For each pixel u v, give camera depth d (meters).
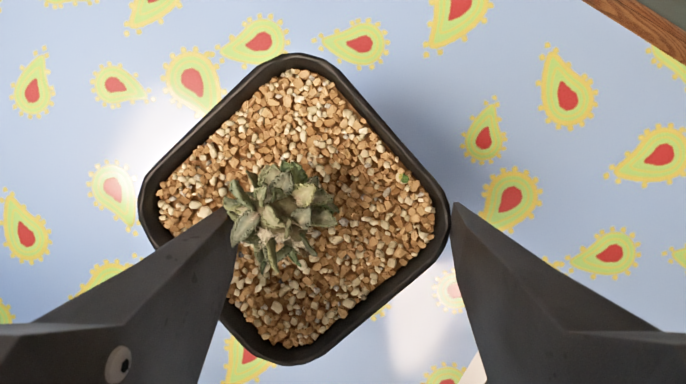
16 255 0.213
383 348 0.207
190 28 0.198
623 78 0.190
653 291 0.198
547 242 0.198
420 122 0.196
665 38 0.984
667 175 0.193
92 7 0.199
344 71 0.196
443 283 0.203
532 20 0.190
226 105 0.126
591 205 0.196
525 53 0.191
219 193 0.133
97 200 0.208
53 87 0.204
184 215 0.134
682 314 0.198
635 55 0.189
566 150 0.194
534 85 0.192
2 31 0.203
